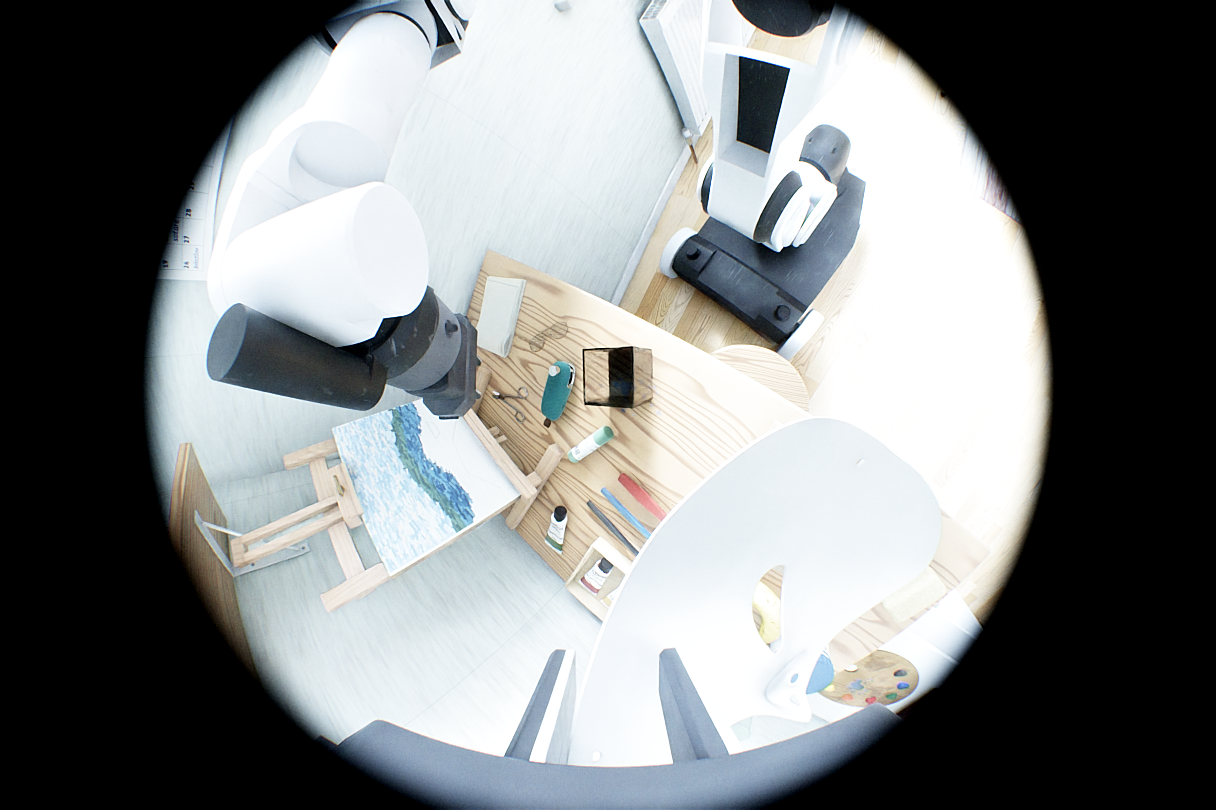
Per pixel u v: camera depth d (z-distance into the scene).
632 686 0.063
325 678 0.189
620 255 1.022
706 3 0.141
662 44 0.452
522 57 0.347
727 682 0.071
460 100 0.339
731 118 0.274
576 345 0.458
